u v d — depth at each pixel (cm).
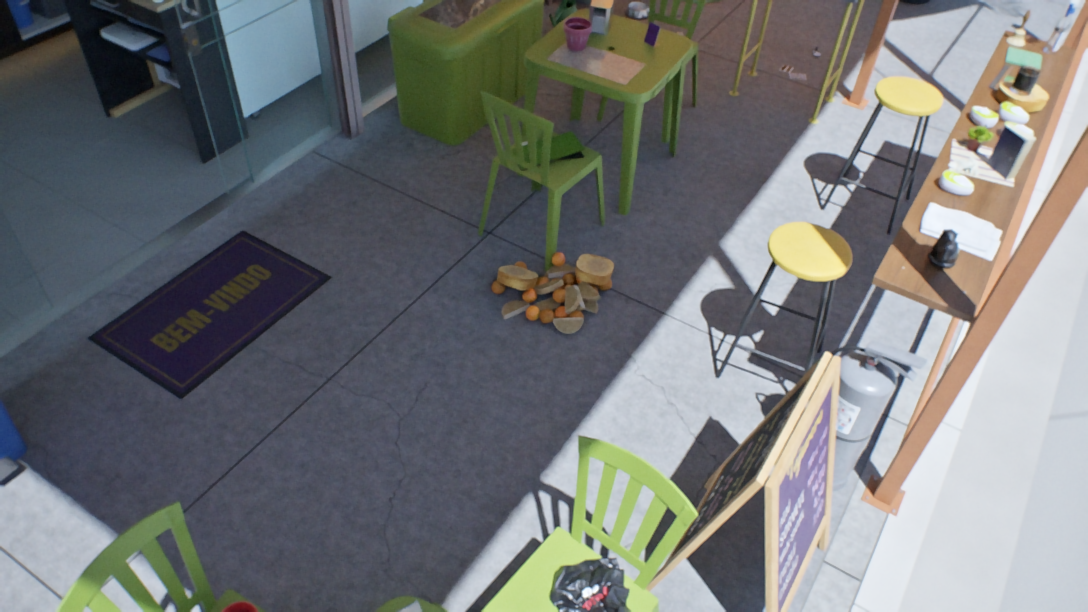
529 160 398.5
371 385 356.8
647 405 355.6
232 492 317.5
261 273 401.2
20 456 323.9
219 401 347.3
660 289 406.3
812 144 500.4
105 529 304.5
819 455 268.2
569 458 335.0
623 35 437.3
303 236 422.2
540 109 514.4
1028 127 346.2
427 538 307.6
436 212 440.1
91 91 506.8
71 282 392.2
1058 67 383.5
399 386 357.0
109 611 211.3
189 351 364.9
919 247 288.7
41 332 369.7
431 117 477.1
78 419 337.9
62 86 509.3
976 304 269.8
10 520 305.4
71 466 322.4
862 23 614.9
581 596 244.3
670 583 299.3
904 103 403.4
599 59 418.4
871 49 508.2
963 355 267.4
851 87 549.3
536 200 450.9
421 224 432.7
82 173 450.3
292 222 429.4
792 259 319.5
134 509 310.7
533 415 349.3
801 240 327.6
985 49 594.7
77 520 306.5
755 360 376.4
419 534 308.6
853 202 461.9
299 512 312.8
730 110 523.1
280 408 346.2
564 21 418.1
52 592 287.1
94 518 307.4
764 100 533.2
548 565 254.5
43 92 503.8
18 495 312.7
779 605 268.7
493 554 304.2
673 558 274.5
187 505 312.8
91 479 318.8
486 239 426.7
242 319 379.6
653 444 341.6
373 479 324.2
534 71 415.2
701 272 416.2
